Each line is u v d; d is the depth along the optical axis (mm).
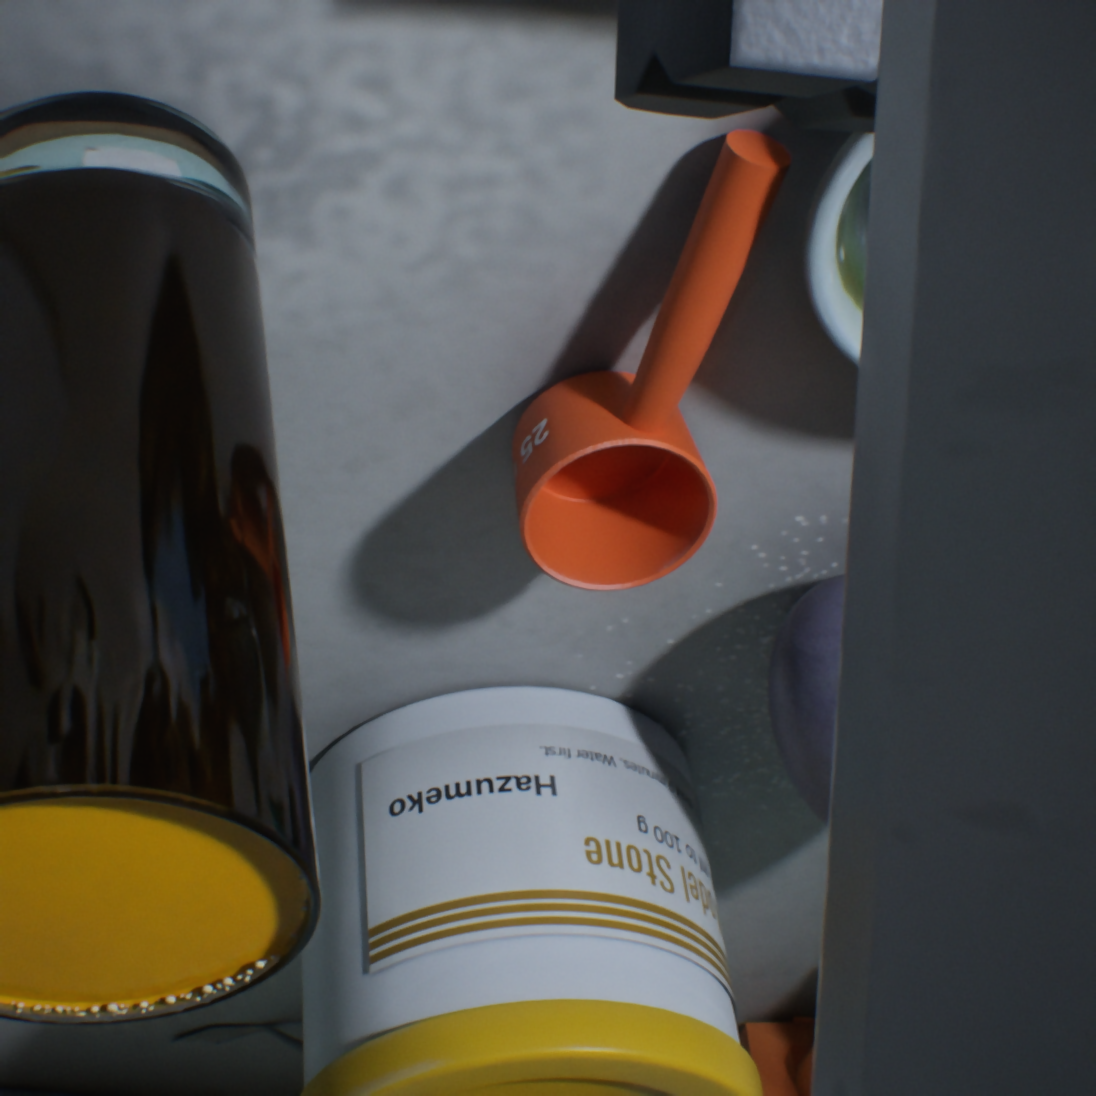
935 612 64
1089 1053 57
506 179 447
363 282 464
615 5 417
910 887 65
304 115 430
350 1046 531
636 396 468
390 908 542
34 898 349
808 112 120
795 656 520
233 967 370
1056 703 58
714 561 543
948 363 64
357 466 506
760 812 628
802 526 536
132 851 342
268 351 477
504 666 567
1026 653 60
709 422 505
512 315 475
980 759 62
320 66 422
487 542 530
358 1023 533
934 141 65
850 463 520
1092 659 57
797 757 530
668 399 466
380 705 575
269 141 434
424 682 569
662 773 576
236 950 366
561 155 443
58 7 407
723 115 119
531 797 551
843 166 420
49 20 409
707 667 575
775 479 522
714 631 564
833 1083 70
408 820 553
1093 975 57
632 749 572
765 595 554
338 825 568
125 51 415
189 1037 693
